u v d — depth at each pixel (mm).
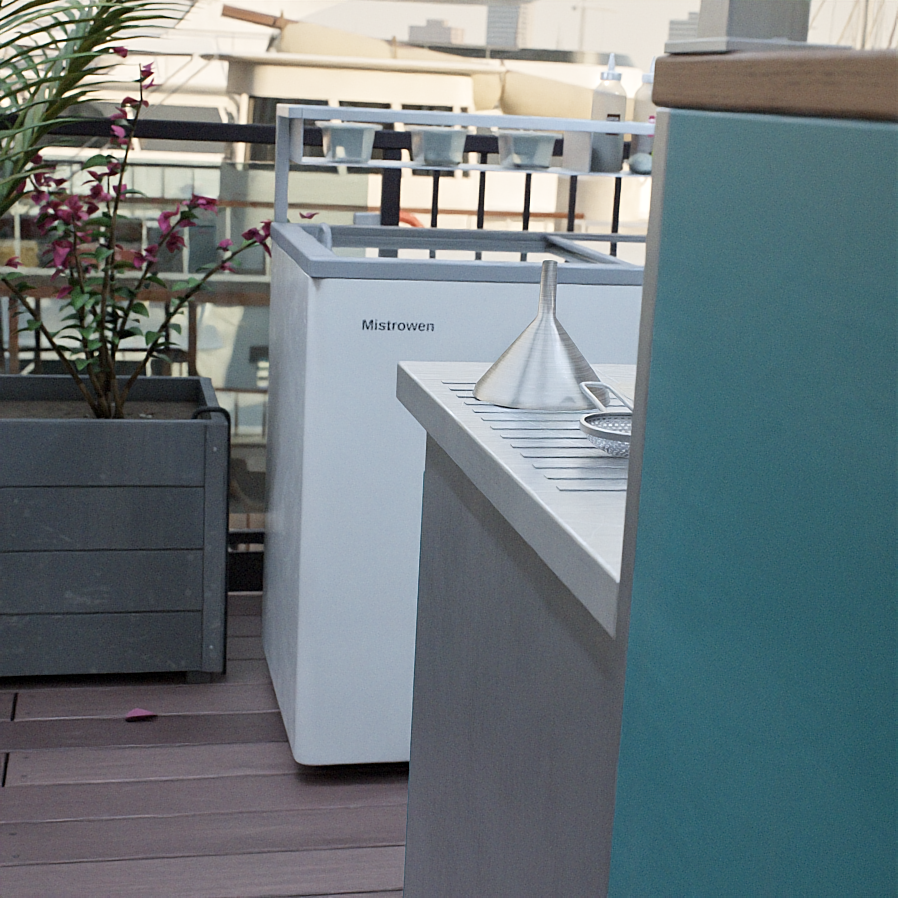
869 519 552
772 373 632
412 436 2515
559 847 996
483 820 1195
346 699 2596
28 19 2574
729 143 676
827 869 584
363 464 2509
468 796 1244
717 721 688
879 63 545
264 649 3107
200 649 3022
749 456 654
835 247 578
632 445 799
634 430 796
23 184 3104
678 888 734
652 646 769
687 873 723
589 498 981
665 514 752
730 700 674
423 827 1417
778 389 626
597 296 2525
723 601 682
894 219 535
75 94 2927
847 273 569
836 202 577
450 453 1217
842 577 572
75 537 2922
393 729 2626
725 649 679
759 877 644
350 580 2550
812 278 597
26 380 3271
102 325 3069
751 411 652
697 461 712
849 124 568
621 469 1062
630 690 801
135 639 2991
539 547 969
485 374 1289
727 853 677
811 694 597
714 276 692
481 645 1202
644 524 781
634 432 796
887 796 539
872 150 550
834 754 578
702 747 705
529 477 1027
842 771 572
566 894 981
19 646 2947
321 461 2494
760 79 644
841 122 575
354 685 2593
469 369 1413
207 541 2973
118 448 2900
